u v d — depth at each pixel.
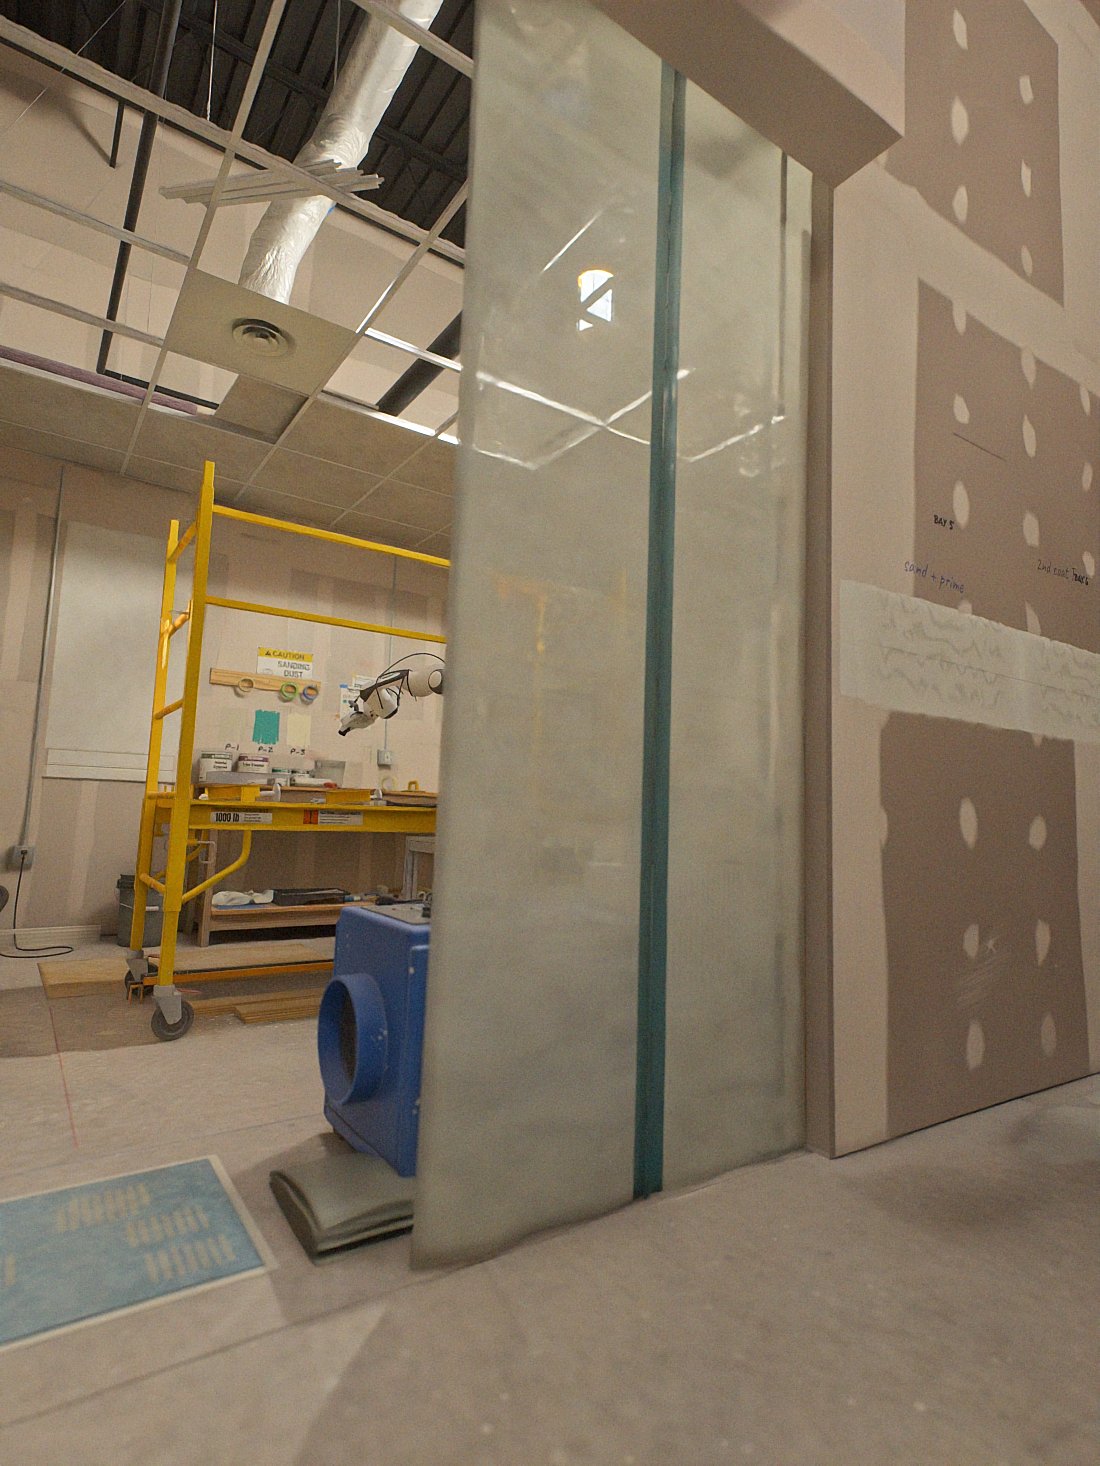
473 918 1.380
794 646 1.931
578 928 1.507
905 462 2.156
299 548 5.144
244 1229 1.420
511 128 1.548
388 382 5.587
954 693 2.214
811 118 1.849
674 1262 1.368
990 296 2.481
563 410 1.575
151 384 3.576
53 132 4.535
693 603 1.740
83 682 4.409
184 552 4.749
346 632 5.285
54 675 4.336
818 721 1.932
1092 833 2.630
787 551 1.936
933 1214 1.577
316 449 4.151
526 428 1.516
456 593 1.415
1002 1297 1.315
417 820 3.070
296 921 4.428
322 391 3.642
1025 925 2.347
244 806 2.713
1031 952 2.355
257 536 4.999
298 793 4.434
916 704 2.105
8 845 4.172
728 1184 1.663
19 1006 2.893
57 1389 1.044
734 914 1.753
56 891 4.276
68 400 3.757
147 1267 1.301
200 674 4.753
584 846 6.276
